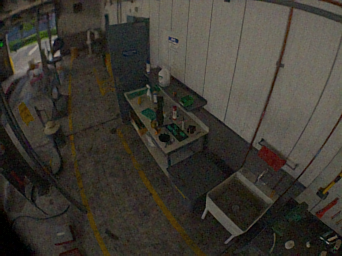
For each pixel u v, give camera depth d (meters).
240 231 1.232
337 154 0.919
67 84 4.753
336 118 0.913
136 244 1.563
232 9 1.330
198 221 1.976
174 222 1.929
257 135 1.578
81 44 8.105
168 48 2.423
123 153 2.830
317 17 0.809
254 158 1.698
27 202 1.402
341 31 0.714
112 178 2.359
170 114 2.487
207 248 1.642
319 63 0.918
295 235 1.080
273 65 1.222
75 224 1.526
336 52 0.793
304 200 1.232
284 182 1.437
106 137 3.088
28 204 1.385
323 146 1.012
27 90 4.200
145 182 2.414
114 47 2.570
